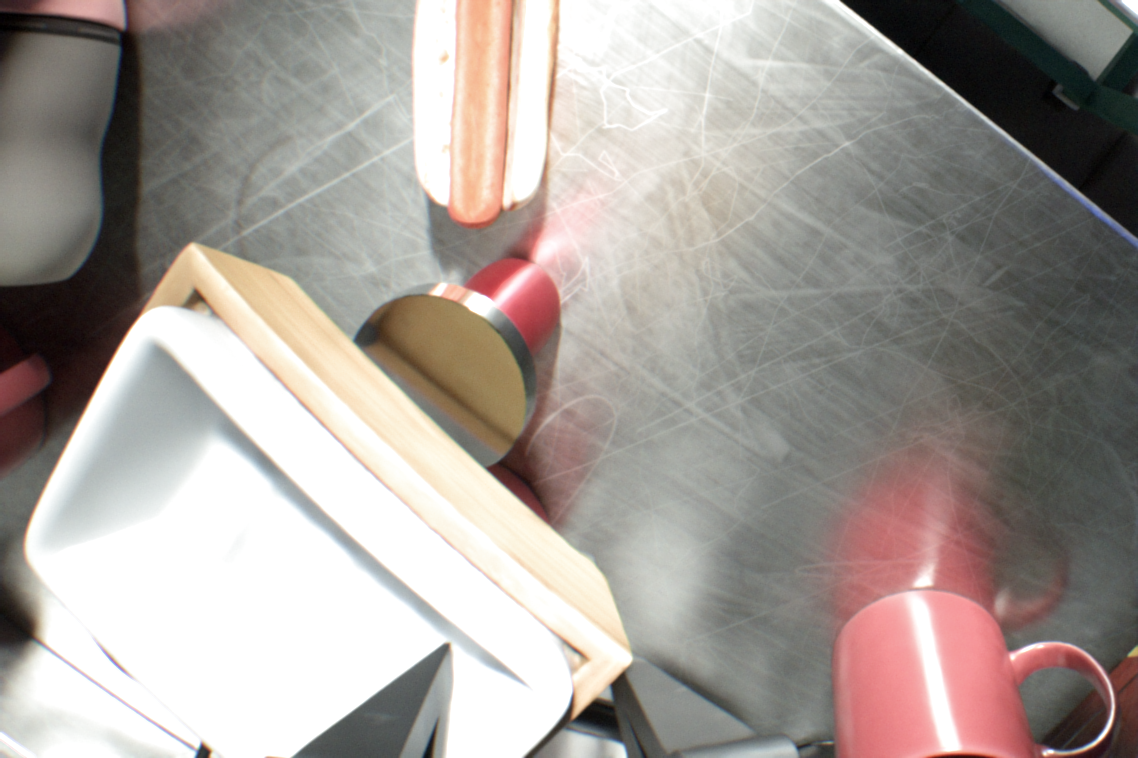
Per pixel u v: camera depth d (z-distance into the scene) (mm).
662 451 352
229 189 293
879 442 367
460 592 152
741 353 348
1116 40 1260
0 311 280
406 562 147
